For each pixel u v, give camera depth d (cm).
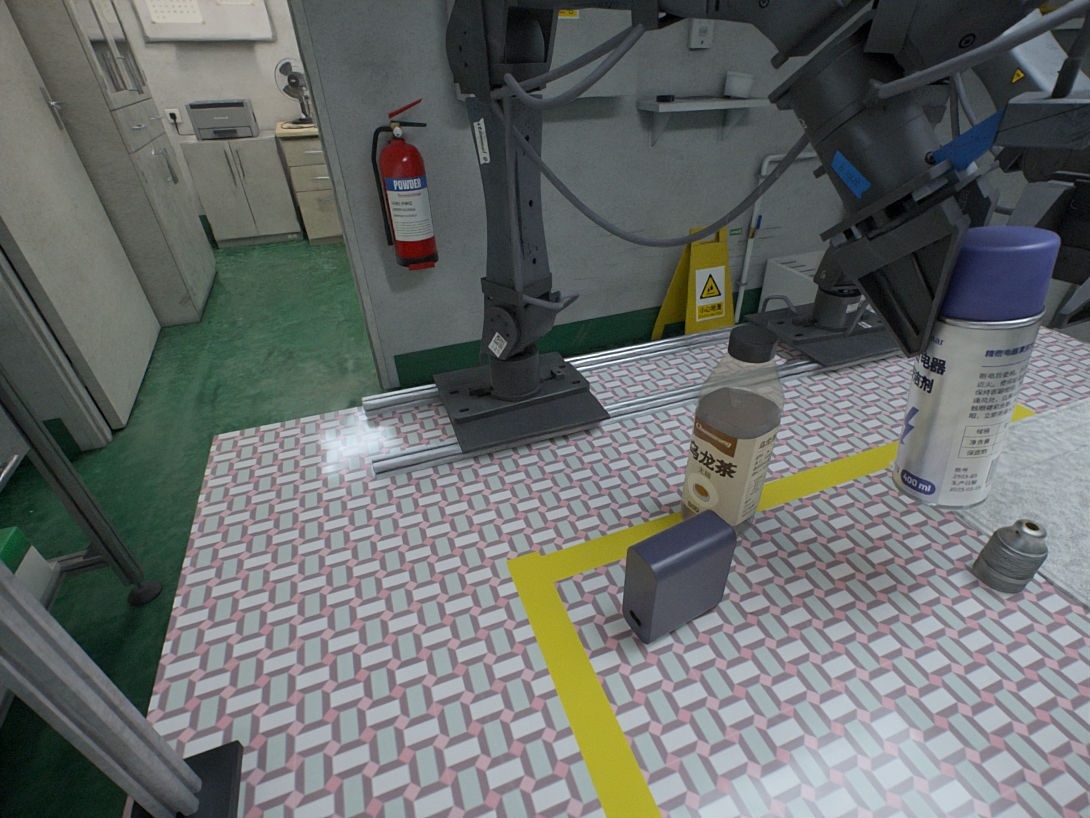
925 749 37.7
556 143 203.6
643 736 38.6
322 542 54.1
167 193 280.4
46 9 210.9
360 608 47.7
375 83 172.2
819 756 37.4
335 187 183.7
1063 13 26.5
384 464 61.0
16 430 108.4
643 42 196.8
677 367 82.9
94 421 194.8
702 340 87.2
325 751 38.0
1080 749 37.6
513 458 64.9
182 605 48.1
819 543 53.4
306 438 68.7
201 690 41.7
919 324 37.2
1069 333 200.3
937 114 65.2
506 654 43.9
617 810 34.9
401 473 62.5
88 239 220.6
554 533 54.8
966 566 50.9
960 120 217.3
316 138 364.9
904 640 44.6
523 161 52.9
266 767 37.2
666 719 39.6
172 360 253.3
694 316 236.3
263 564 51.9
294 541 54.3
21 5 207.9
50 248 187.0
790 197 259.1
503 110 49.1
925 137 33.8
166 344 267.2
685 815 34.6
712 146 229.2
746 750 37.8
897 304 37.0
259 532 55.3
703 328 240.0
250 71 384.5
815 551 52.6
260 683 42.1
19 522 166.7
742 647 44.3
